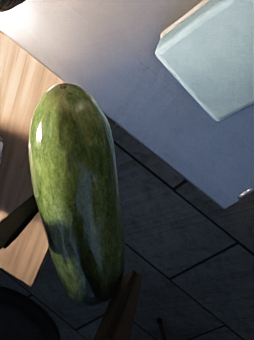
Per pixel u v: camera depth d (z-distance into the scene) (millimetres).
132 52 327
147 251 1766
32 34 357
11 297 2322
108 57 338
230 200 355
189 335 1911
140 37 318
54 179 134
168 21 304
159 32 310
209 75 271
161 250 1730
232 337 1803
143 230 1717
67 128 128
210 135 334
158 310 1917
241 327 1752
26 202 165
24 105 478
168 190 1567
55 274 2113
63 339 2375
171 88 328
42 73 446
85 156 130
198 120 332
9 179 549
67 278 156
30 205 165
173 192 1562
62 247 148
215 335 1841
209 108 282
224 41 257
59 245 148
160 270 1789
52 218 142
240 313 1716
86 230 142
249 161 330
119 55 333
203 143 340
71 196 135
